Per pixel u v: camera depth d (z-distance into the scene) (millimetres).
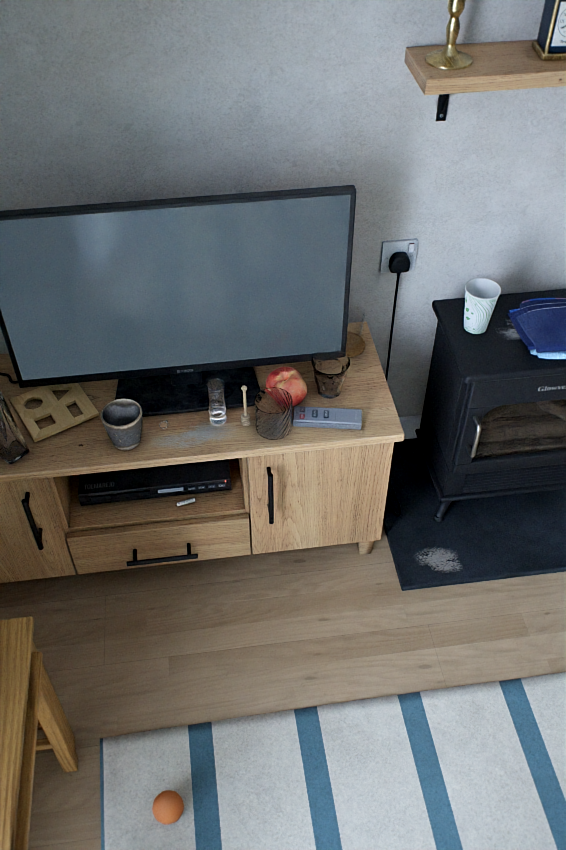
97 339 1726
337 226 1608
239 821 1678
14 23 1491
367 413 1813
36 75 1561
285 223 1588
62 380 1794
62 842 1658
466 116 1738
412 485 2291
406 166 1803
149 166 1722
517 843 1646
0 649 1421
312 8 1542
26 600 2058
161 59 1571
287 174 1778
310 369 1917
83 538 1895
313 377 1898
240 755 1774
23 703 1352
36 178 1707
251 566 2126
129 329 1718
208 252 1611
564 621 2008
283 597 2060
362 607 2038
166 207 1530
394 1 1553
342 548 2165
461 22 1597
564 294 1990
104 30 1520
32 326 1680
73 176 1715
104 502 1937
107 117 1636
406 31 1595
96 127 1648
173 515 1919
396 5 1558
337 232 1618
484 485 2118
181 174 1744
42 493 1766
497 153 1810
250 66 1603
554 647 1958
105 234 1552
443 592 2068
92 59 1554
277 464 1802
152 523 1917
